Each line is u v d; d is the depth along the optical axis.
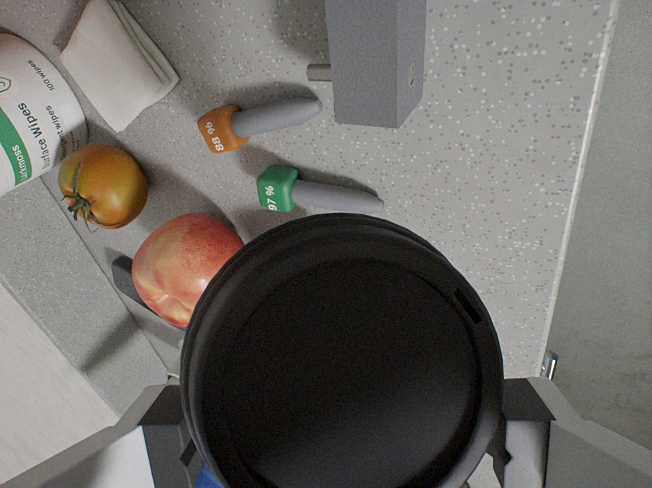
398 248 0.073
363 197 0.243
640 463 0.066
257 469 0.074
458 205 0.230
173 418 0.088
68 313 0.484
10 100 0.287
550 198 0.204
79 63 0.280
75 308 0.491
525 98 0.182
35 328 0.470
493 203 0.219
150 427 0.086
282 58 0.224
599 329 1.302
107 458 0.080
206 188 0.322
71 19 0.278
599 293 1.226
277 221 0.308
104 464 0.080
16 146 0.294
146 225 0.399
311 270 0.071
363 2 0.150
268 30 0.218
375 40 0.156
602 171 1.019
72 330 0.491
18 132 0.292
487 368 0.076
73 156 0.308
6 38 0.305
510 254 0.234
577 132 0.180
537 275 0.234
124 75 0.268
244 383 0.073
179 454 0.088
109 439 0.082
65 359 0.507
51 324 0.468
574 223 1.131
